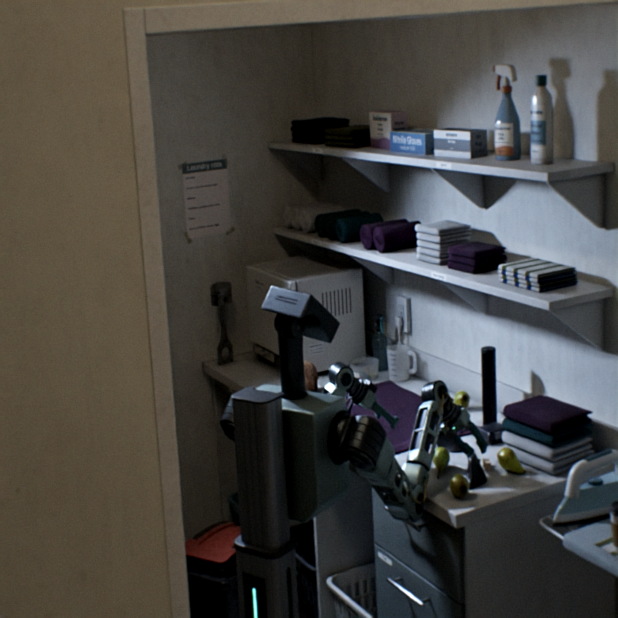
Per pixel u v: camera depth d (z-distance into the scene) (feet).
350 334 14.745
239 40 15.319
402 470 10.034
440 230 12.355
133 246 3.340
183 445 15.757
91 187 3.252
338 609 13.149
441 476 11.028
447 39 12.826
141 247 3.352
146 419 3.438
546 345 11.912
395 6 3.664
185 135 15.127
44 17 3.118
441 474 11.078
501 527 10.466
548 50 11.259
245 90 15.466
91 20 3.184
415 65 13.502
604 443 11.172
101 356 3.338
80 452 3.348
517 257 12.170
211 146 15.334
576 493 10.049
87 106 3.213
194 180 15.272
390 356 14.853
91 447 3.363
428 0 3.723
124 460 3.421
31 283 3.205
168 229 15.195
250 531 9.632
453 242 12.459
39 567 3.335
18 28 3.088
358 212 14.640
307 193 16.168
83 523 3.384
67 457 3.330
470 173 12.417
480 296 12.726
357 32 14.652
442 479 10.953
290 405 9.658
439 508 10.372
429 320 13.972
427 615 10.981
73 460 3.341
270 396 9.414
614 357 10.967
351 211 14.870
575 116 11.022
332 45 15.311
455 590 10.441
